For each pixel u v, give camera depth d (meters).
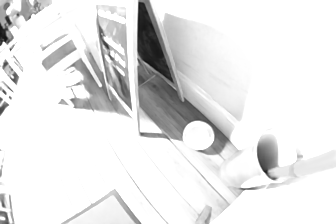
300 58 0.266
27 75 1.639
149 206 0.687
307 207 0.173
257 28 0.340
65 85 1.266
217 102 0.796
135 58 0.492
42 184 0.722
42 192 0.685
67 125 1.009
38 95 1.272
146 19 0.482
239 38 0.429
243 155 0.469
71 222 0.586
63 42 0.704
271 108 0.480
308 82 0.278
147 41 0.667
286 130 0.452
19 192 0.636
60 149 0.892
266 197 0.435
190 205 0.684
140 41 0.741
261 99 0.507
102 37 0.649
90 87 1.219
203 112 0.964
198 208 0.664
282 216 0.243
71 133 0.966
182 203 0.688
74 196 0.702
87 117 1.037
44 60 0.845
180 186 0.745
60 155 0.865
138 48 0.877
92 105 1.100
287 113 0.414
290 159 0.363
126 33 0.446
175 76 0.757
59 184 0.740
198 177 0.764
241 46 0.445
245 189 0.686
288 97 0.380
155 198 0.713
